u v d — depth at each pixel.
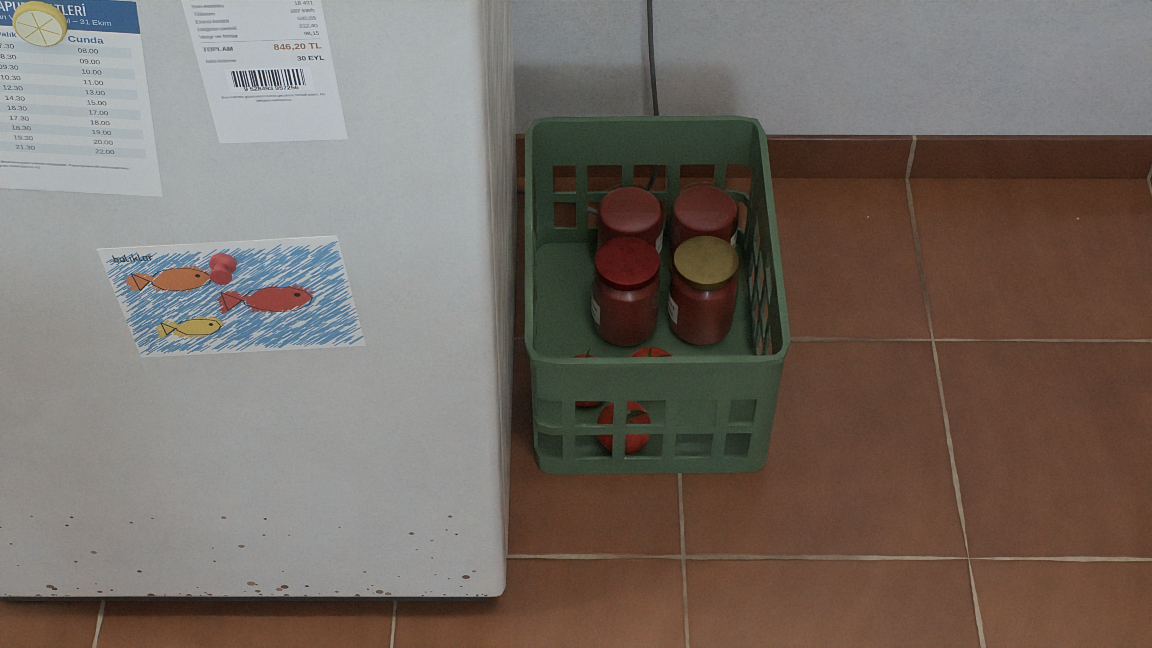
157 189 1.561
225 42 1.439
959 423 2.286
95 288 1.657
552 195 2.408
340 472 1.868
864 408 2.300
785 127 2.500
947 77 2.433
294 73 1.463
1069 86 2.445
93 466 1.860
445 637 2.087
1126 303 2.414
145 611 2.107
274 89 1.476
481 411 1.792
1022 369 2.342
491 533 1.951
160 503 1.909
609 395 2.114
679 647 2.080
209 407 1.788
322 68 1.459
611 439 2.218
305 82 1.470
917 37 2.381
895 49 2.396
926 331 2.382
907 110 2.477
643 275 2.267
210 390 1.768
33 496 1.899
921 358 2.353
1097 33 2.376
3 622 2.097
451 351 1.724
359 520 1.933
